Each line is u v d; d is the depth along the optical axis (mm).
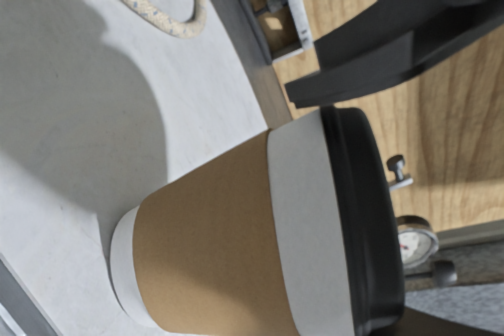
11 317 116
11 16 121
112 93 160
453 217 503
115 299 147
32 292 119
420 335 78
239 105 303
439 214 509
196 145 216
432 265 406
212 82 259
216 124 248
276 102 480
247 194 91
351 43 58
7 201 115
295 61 502
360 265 67
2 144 115
